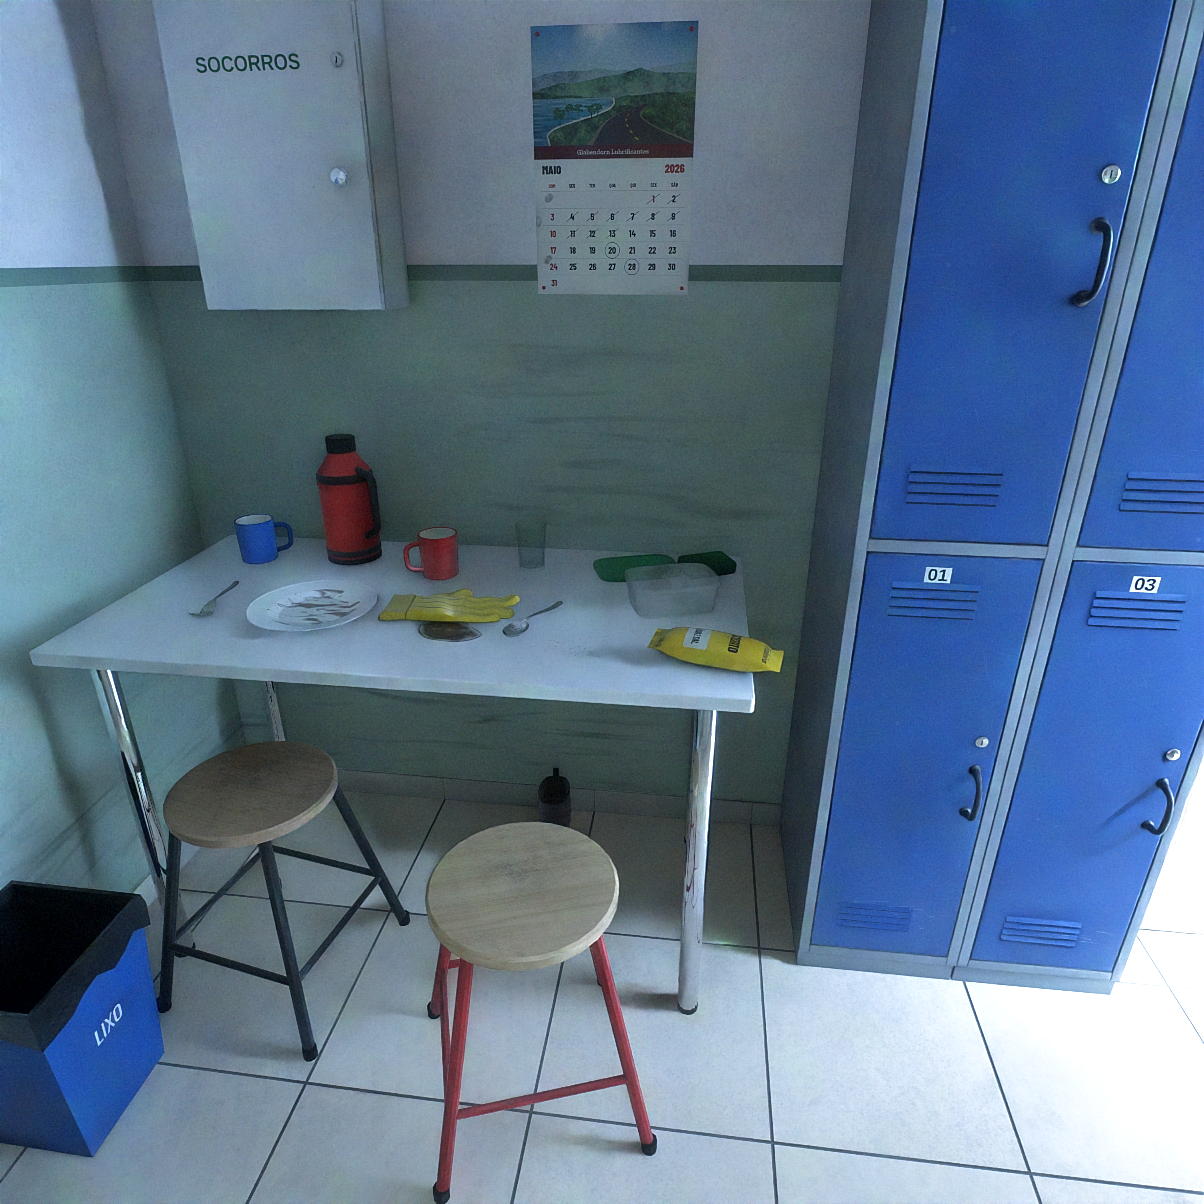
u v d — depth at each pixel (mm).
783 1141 1300
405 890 1822
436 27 1423
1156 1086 1383
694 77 1403
